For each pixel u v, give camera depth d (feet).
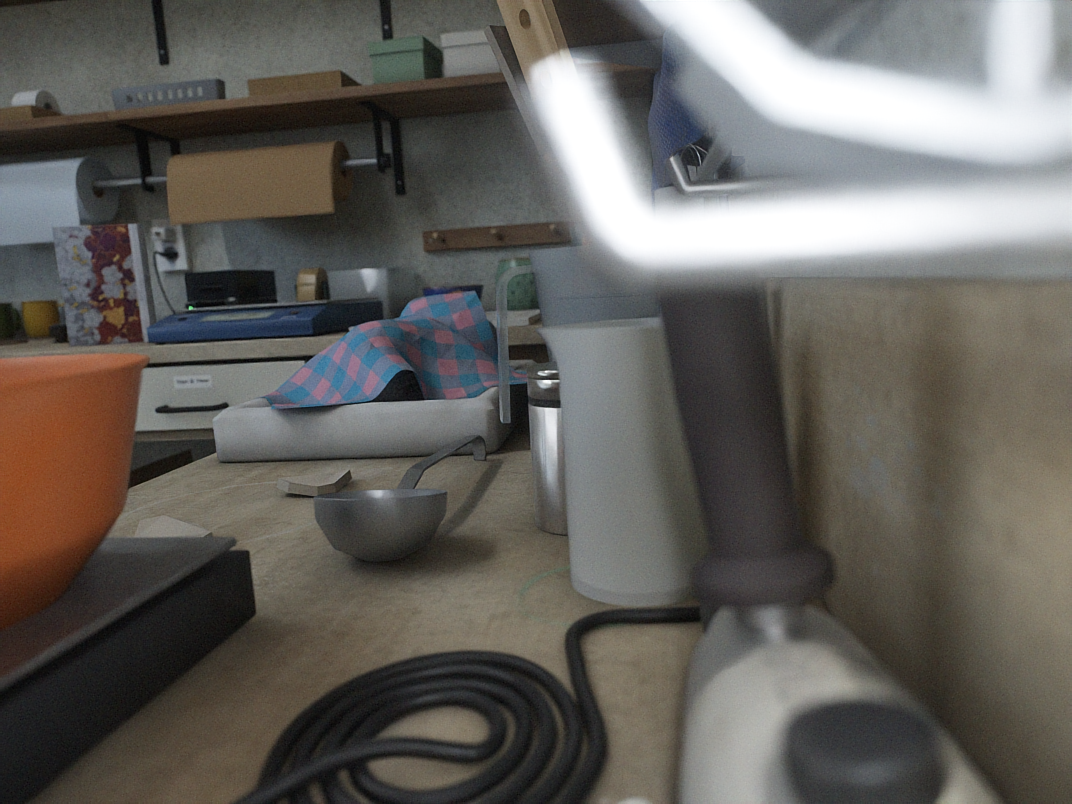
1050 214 0.222
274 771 0.865
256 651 1.208
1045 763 0.559
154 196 6.502
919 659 0.821
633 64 3.493
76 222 6.131
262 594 1.440
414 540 1.506
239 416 2.598
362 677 1.063
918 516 0.807
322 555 1.637
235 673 1.140
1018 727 0.599
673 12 0.232
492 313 4.999
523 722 0.928
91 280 4.750
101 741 0.982
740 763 0.533
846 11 0.478
